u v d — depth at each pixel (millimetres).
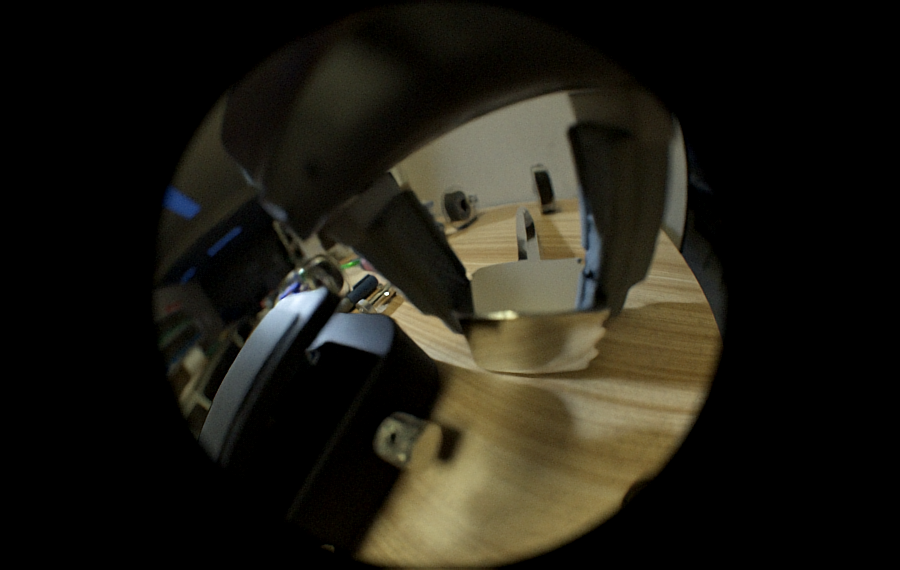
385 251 52
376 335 68
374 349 61
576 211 197
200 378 428
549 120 195
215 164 681
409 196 59
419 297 66
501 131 264
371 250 51
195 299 1077
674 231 132
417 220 63
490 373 76
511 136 261
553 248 144
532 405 55
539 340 53
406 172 487
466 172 379
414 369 66
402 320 141
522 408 56
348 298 192
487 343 65
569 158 221
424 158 417
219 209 1364
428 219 66
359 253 54
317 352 69
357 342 68
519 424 51
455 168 388
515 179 320
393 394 55
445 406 70
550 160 247
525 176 302
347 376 54
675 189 96
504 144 281
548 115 189
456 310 66
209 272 2671
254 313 4089
